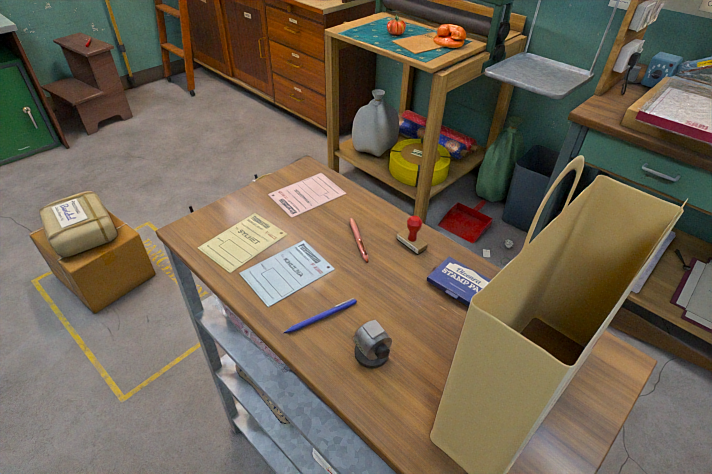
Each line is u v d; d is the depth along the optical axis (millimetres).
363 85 2961
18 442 1515
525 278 569
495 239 2310
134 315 1914
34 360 1746
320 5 2469
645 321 1907
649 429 1584
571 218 594
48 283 2039
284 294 818
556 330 771
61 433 1539
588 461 611
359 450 870
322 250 907
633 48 1544
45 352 1773
